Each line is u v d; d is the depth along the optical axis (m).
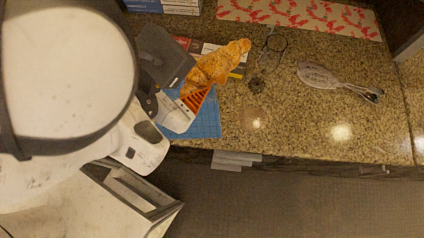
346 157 0.618
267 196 1.354
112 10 0.109
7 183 0.146
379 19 0.800
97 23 0.097
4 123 0.078
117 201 0.540
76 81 0.093
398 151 0.624
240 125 0.647
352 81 0.701
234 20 0.774
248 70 0.708
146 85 0.265
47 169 0.171
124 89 0.118
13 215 0.401
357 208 1.326
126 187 1.125
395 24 0.711
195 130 0.638
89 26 0.093
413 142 0.635
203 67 0.376
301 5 0.806
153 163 0.242
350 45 0.750
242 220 1.307
